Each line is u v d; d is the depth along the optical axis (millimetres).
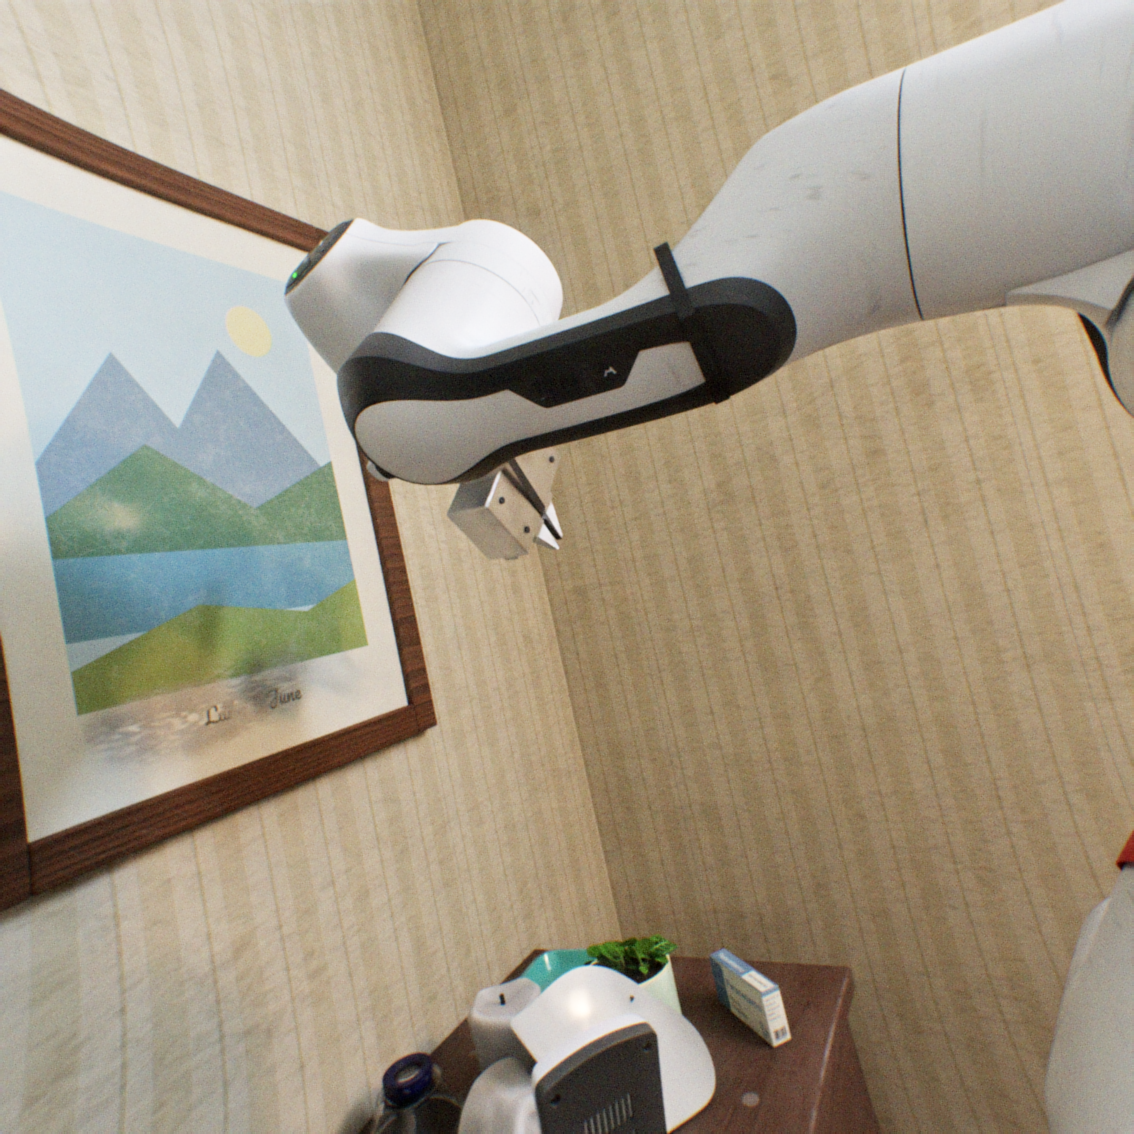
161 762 620
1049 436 866
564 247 1168
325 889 739
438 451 413
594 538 1163
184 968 614
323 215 961
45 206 649
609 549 1150
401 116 1168
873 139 312
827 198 319
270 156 905
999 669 900
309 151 967
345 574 836
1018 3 875
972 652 913
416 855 849
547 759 1107
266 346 816
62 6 734
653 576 1116
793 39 988
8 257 614
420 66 1252
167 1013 598
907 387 937
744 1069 669
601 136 1130
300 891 715
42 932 544
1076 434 854
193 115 821
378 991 765
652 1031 500
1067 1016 338
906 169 305
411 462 422
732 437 1048
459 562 1034
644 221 1101
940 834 939
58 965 549
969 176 296
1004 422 887
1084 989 333
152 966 595
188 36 844
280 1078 663
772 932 1050
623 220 1118
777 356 345
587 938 1091
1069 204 290
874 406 957
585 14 1135
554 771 1115
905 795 957
